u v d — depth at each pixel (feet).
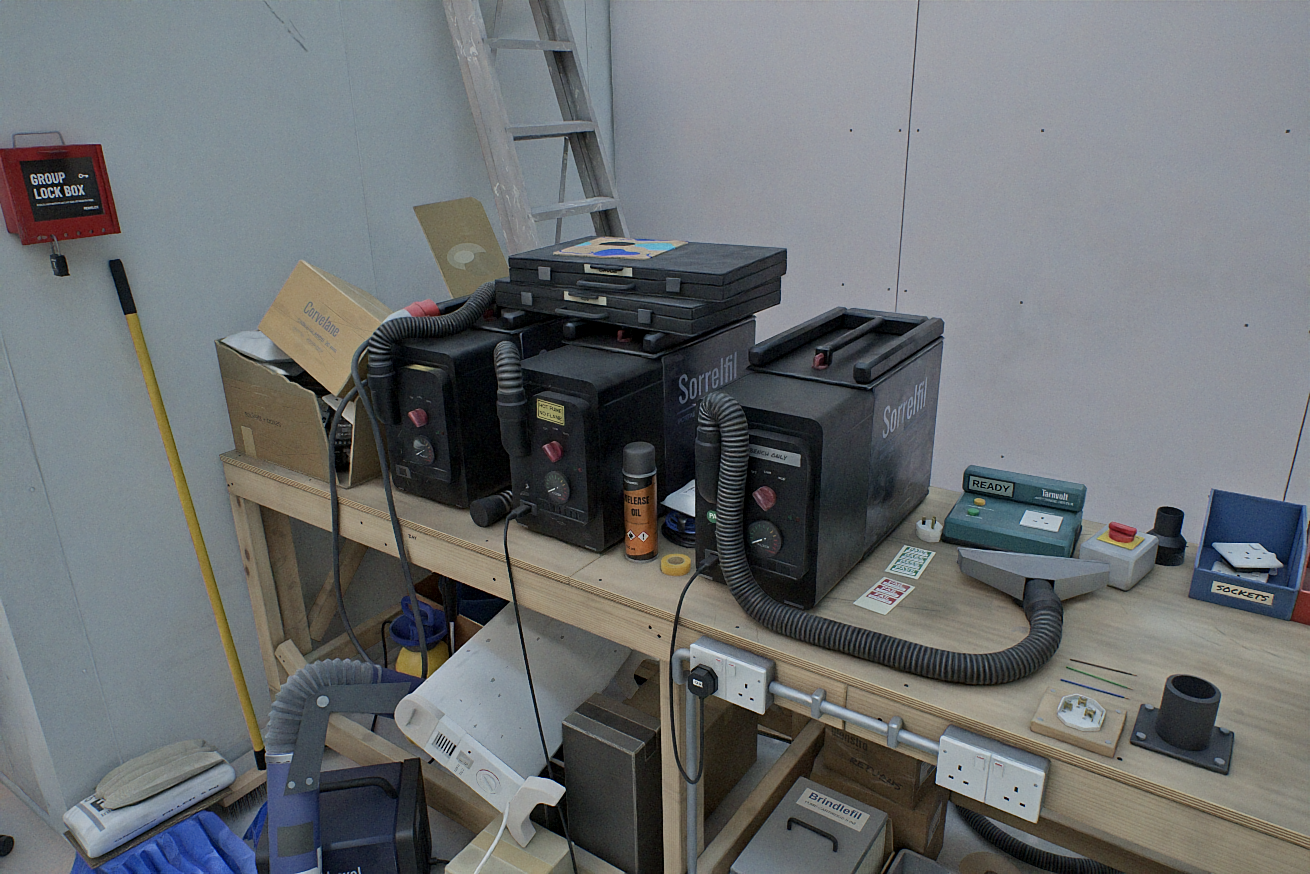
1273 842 3.778
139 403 7.471
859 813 6.753
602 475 5.828
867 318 6.464
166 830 7.550
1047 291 9.309
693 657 5.198
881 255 10.206
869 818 6.705
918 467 6.422
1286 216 7.983
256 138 7.871
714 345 6.642
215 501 8.188
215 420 8.044
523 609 7.578
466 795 7.430
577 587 5.788
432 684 6.611
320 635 9.102
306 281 7.095
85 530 7.306
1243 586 5.193
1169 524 5.721
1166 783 3.979
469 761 6.376
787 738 8.896
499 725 6.584
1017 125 9.004
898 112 9.627
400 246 9.352
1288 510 5.625
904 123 9.626
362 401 6.439
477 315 6.862
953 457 10.437
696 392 6.564
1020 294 9.471
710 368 6.658
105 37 6.765
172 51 7.171
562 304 6.570
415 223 9.455
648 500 5.814
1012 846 7.487
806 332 6.144
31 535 6.977
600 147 9.901
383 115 8.888
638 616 5.560
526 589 6.105
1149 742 4.188
